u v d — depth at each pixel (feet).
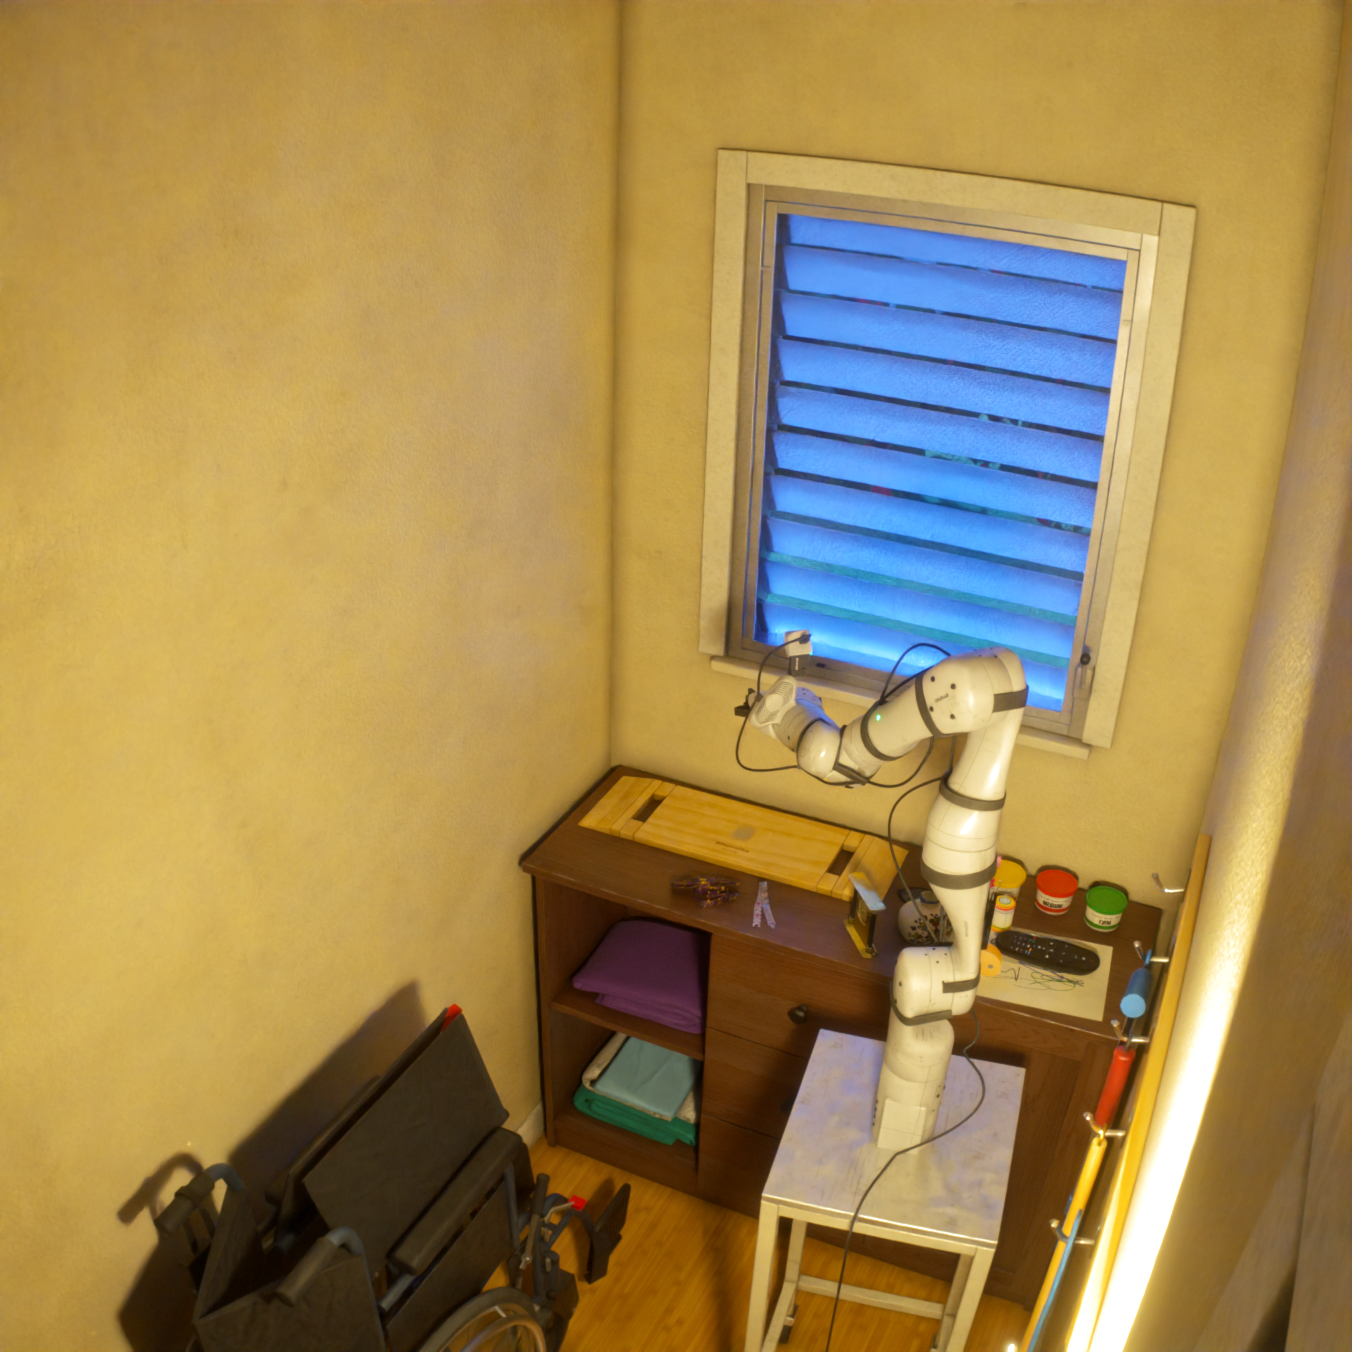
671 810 8.574
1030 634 7.803
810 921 7.662
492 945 8.185
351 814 6.475
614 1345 7.770
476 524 6.973
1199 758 7.354
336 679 6.131
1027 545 7.599
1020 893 7.933
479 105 6.055
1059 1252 4.407
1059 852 8.003
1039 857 8.079
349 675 6.221
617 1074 9.173
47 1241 4.870
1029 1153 7.400
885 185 6.799
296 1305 4.735
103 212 4.179
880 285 7.136
